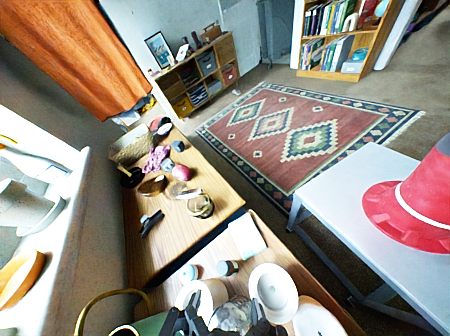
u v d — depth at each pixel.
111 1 1.638
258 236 0.354
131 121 3.566
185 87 2.225
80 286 0.331
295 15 1.896
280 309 0.218
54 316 0.243
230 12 2.201
